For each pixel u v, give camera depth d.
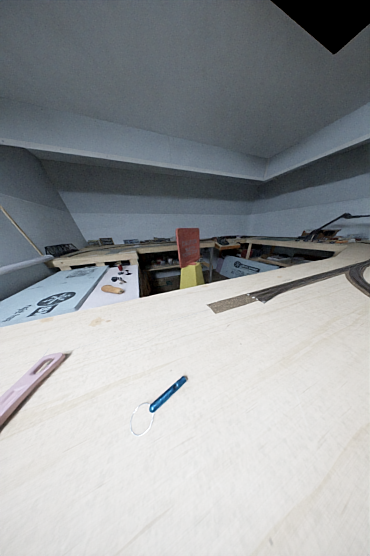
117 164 1.502
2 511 0.086
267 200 2.351
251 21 0.498
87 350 0.203
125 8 0.458
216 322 0.253
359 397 0.136
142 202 1.881
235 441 0.111
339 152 1.425
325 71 0.669
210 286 0.413
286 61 0.622
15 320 0.450
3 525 0.082
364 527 0.078
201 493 0.090
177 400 0.139
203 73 0.658
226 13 0.477
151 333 0.232
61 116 0.836
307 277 0.446
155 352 0.195
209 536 0.077
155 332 0.234
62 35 0.515
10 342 0.224
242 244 2.531
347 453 0.103
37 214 1.054
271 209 2.332
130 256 1.200
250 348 0.196
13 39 0.521
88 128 0.902
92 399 0.143
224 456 0.104
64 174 1.453
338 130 0.991
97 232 1.856
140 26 0.500
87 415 0.130
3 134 0.794
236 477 0.095
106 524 0.081
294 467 0.098
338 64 0.641
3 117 0.765
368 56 0.615
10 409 0.130
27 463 0.104
